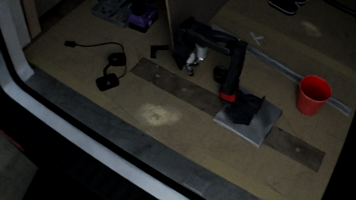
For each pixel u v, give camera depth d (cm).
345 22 149.3
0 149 171.9
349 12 151.8
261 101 107.8
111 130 110.8
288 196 100.4
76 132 116.6
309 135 113.2
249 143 110.6
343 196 89.4
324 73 129.8
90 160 112.1
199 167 105.0
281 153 108.9
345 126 116.0
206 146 109.2
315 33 142.8
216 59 130.5
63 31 135.5
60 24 137.9
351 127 114.0
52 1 135.0
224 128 113.3
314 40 140.2
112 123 112.3
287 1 152.8
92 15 141.6
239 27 141.5
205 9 136.2
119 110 115.2
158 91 120.5
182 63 111.2
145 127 112.0
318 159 108.4
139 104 117.0
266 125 113.0
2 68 119.5
